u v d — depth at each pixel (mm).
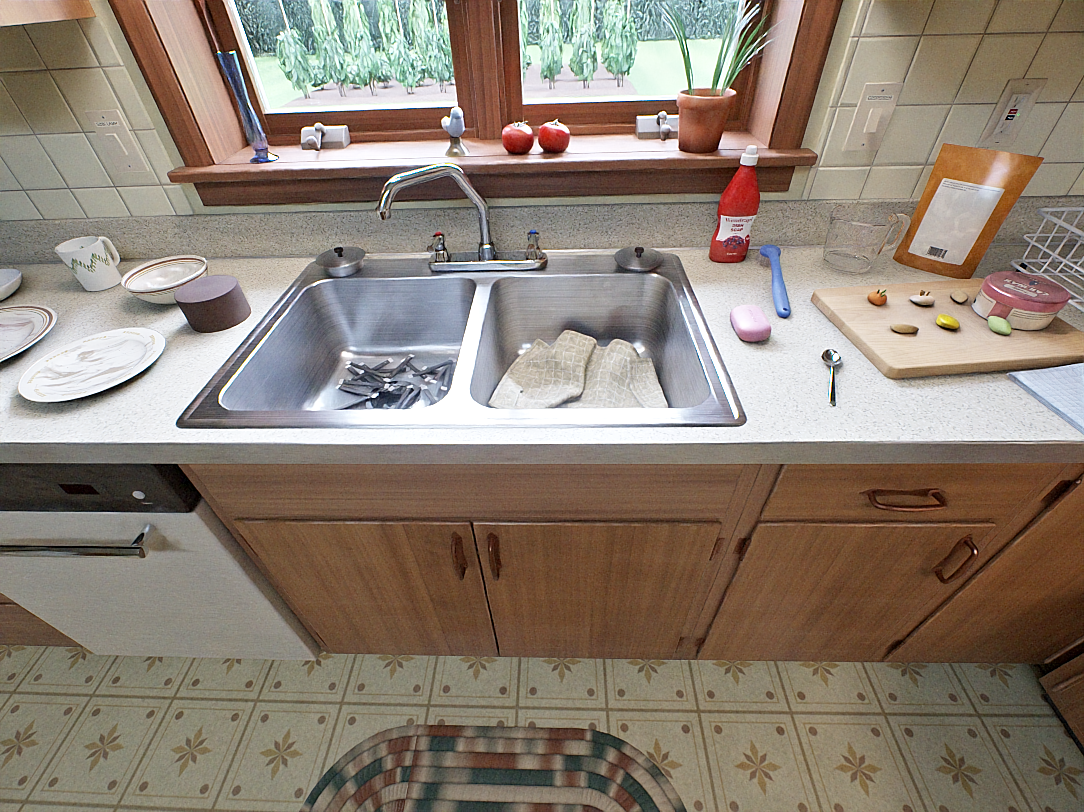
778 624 1051
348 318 1108
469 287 1043
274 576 978
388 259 1112
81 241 1046
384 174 994
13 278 1080
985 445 642
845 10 837
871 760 1130
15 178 1059
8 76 930
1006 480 723
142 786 1138
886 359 744
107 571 958
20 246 1151
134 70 926
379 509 816
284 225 1100
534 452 676
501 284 1032
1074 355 738
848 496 758
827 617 1024
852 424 673
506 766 1140
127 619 1103
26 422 735
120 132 988
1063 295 767
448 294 1064
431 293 1064
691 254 1088
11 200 1091
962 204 897
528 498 784
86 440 700
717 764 1136
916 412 686
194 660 1352
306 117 1125
